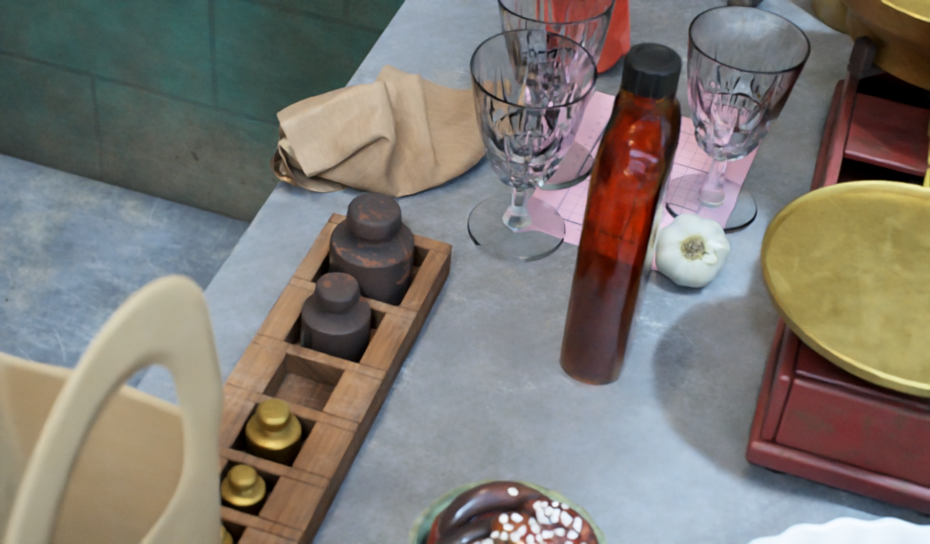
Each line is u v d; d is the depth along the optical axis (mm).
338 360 907
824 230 889
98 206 2370
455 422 912
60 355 2124
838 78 1228
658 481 890
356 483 871
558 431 913
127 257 2287
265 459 851
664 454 906
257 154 2276
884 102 1059
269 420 840
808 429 863
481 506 792
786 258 868
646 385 948
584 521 789
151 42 2206
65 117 2353
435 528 800
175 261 2289
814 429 861
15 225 2321
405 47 1211
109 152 2370
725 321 999
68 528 705
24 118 2382
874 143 1021
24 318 2173
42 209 2354
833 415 850
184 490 595
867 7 959
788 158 1140
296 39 2121
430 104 1108
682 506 877
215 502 632
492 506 793
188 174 2346
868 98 1061
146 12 2175
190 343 559
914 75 1001
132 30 2204
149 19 2181
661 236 1006
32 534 467
